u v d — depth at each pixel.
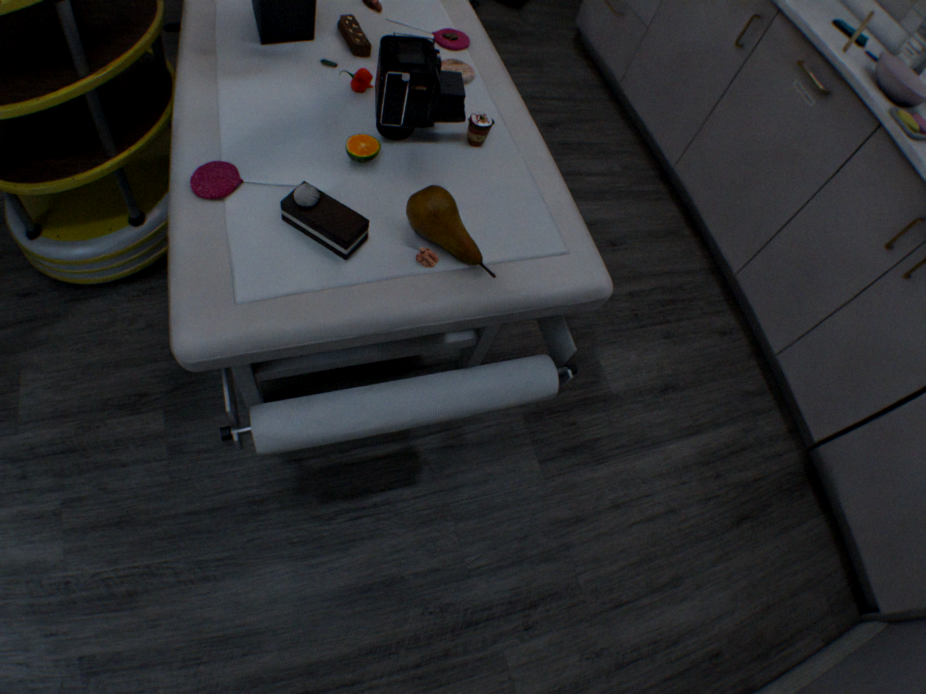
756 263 1.701
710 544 1.446
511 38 2.378
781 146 1.504
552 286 0.821
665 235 1.966
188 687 1.027
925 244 1.125
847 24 1.354
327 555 1.238
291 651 1.119
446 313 0.771
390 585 1.237
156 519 1.180
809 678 1.203
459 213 0.847
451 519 1.341
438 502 1.354
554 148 2.054
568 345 0.931
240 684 1.058
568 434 1.515
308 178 0.819
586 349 1.656
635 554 1.392
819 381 1.522
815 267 1.476
